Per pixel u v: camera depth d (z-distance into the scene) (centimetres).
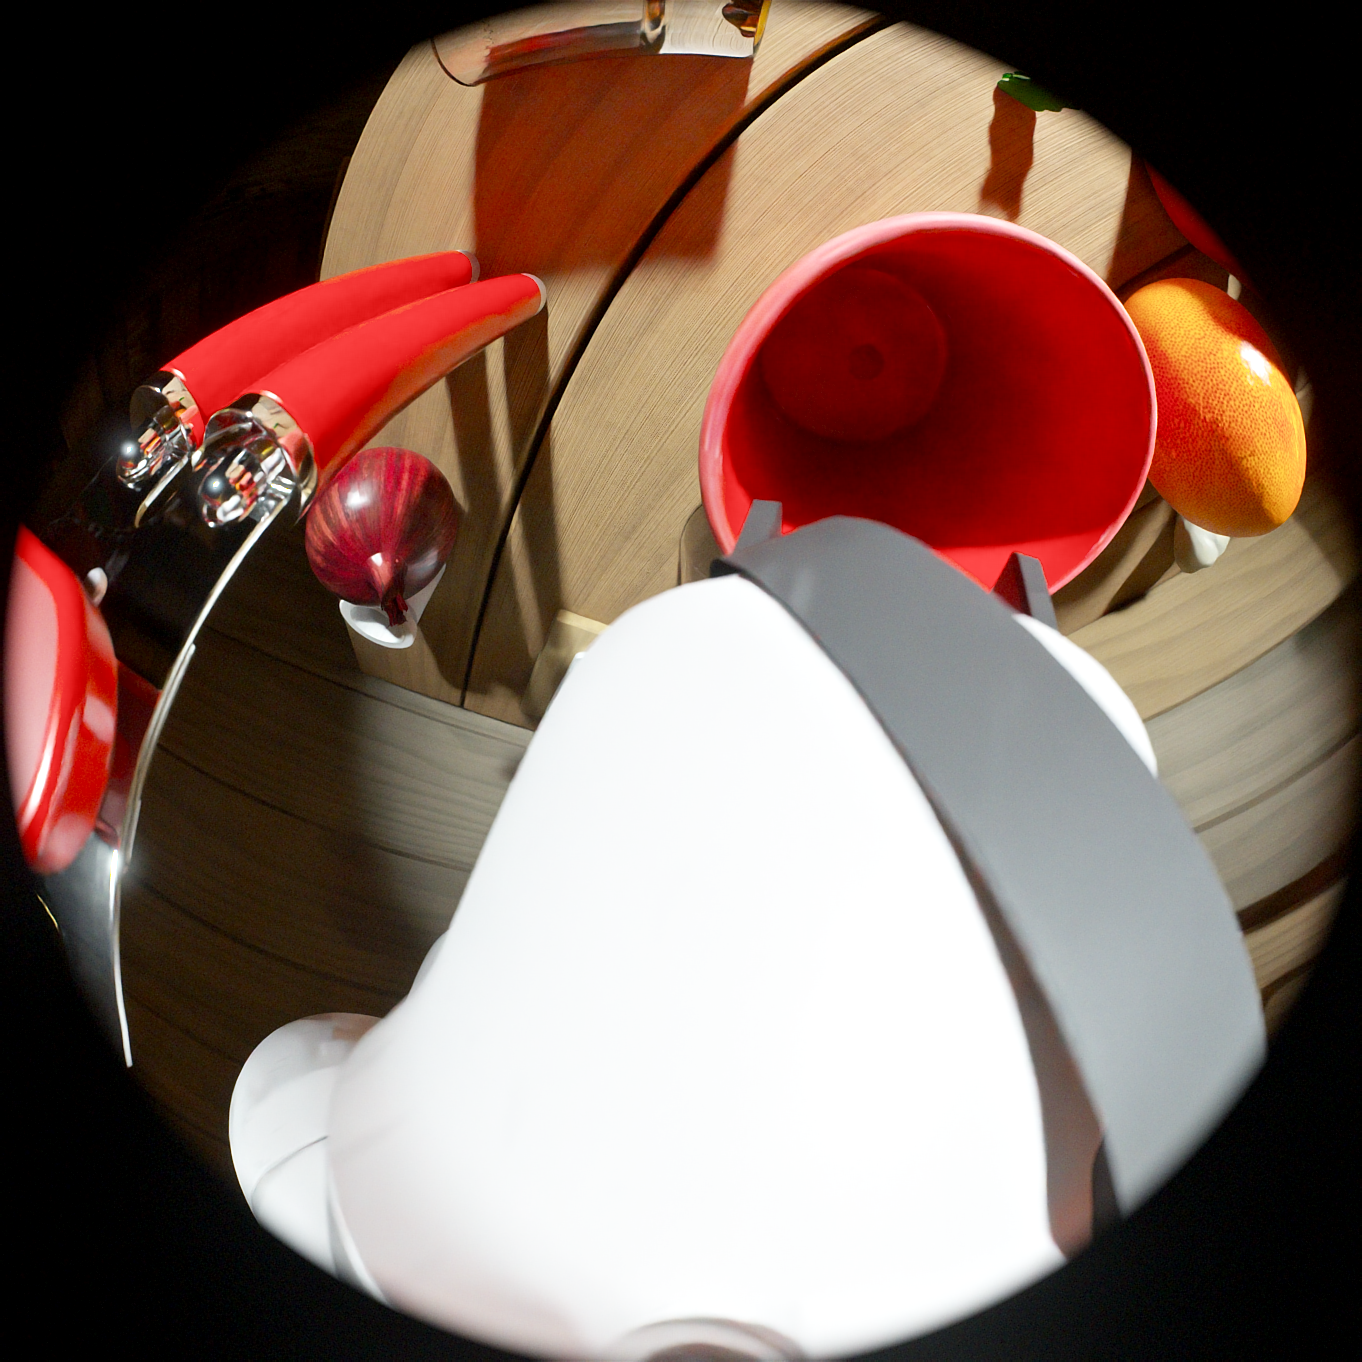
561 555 21.3
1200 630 12.1
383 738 38.5
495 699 38.9
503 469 16.2
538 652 30.5
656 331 10.9
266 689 30.4
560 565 22.0
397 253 6.3
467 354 6.7
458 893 37.0
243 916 19.8
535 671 31.1
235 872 21.2
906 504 11.9
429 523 13.9
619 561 21.6
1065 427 6.0
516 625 27.4
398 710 40.8
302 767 31.1
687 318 10.4
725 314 10.2
